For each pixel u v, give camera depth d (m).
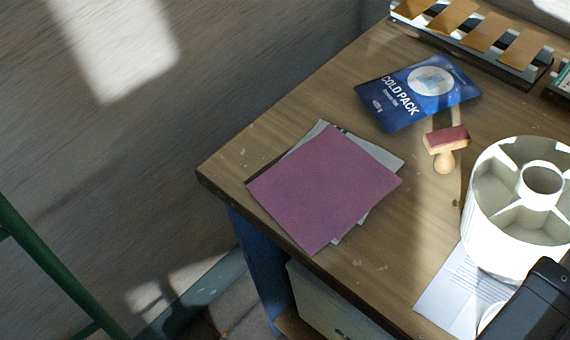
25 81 0.787
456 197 0.774
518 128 0.835
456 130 0.747
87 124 0.918
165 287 1.348
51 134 0.873
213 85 1.100
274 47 1.175
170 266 1.318
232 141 0.892
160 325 1.417
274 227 0.784
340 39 1.340
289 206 0.793
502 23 0.926
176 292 1.397
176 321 1.465
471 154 0.816
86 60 0.849
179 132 1.099
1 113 0.783
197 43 1.007
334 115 0.898
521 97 0.873
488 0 1.032
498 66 0.903
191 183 1.213
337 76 0.953
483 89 0.893
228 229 1.422
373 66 0.957
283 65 1.231
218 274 1.498
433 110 0.855
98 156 0.974
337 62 0.974
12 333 1.031
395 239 0.747
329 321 1.214
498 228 0.619
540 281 0.315
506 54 0.877
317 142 0.852
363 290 0.708
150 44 0.928
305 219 0.777
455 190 0.782
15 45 0.743
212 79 1.088
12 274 0.958
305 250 0.751
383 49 0.981
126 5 0.850
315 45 1.279
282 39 1.180
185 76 1.030
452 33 0.932
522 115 0.850
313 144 0.850
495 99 0.877
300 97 0.933
